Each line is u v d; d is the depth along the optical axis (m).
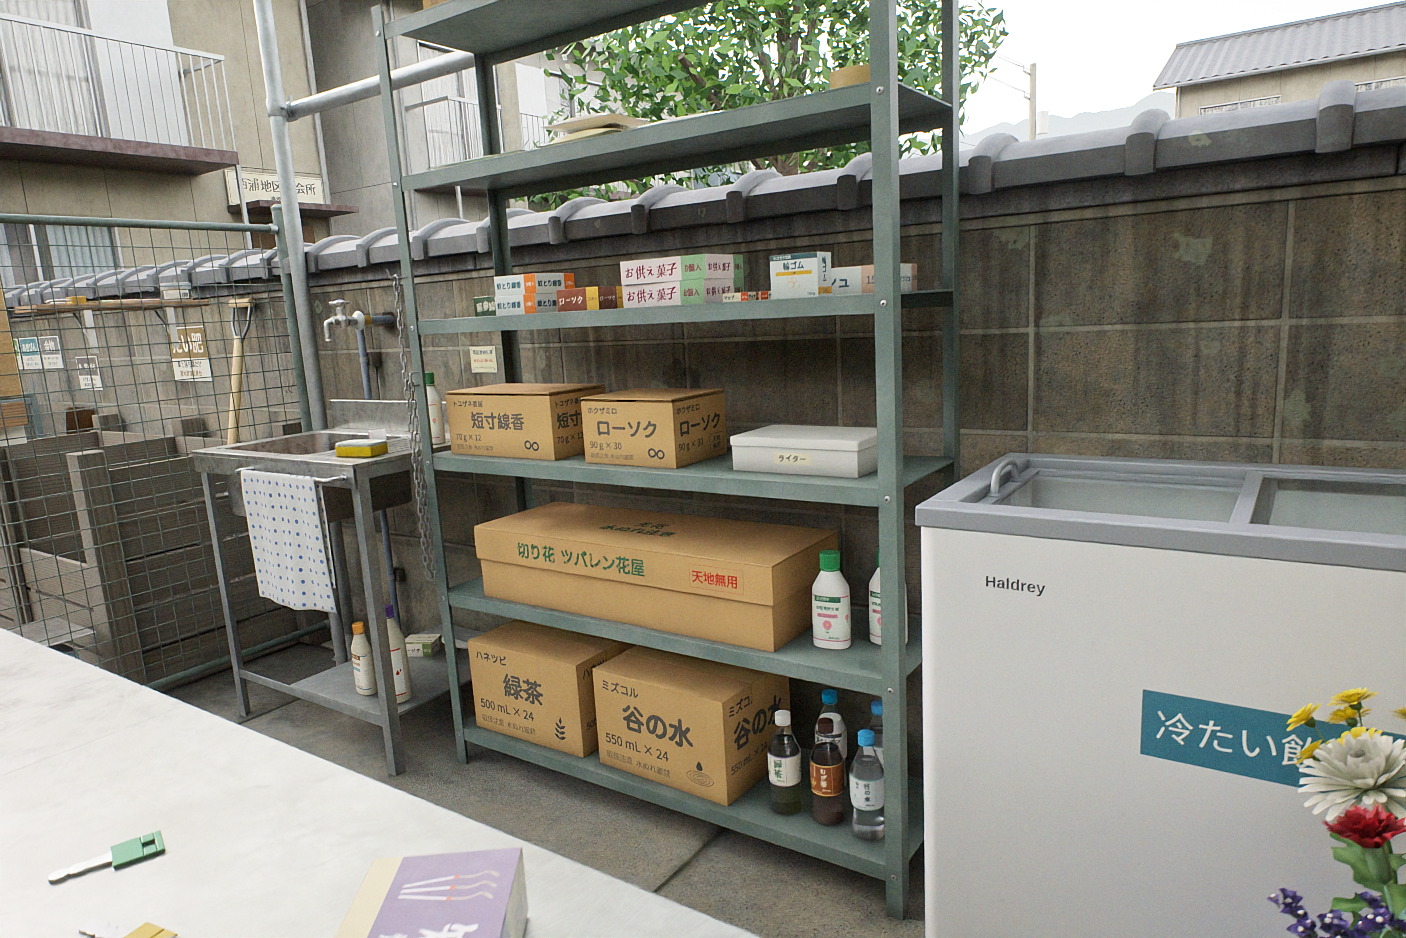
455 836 0.469
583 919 0.399
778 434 1.708
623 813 2.020
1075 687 1.187
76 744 0.602
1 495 2.975
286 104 2.742
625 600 1.893
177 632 2.862
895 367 1.438
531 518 2.162
